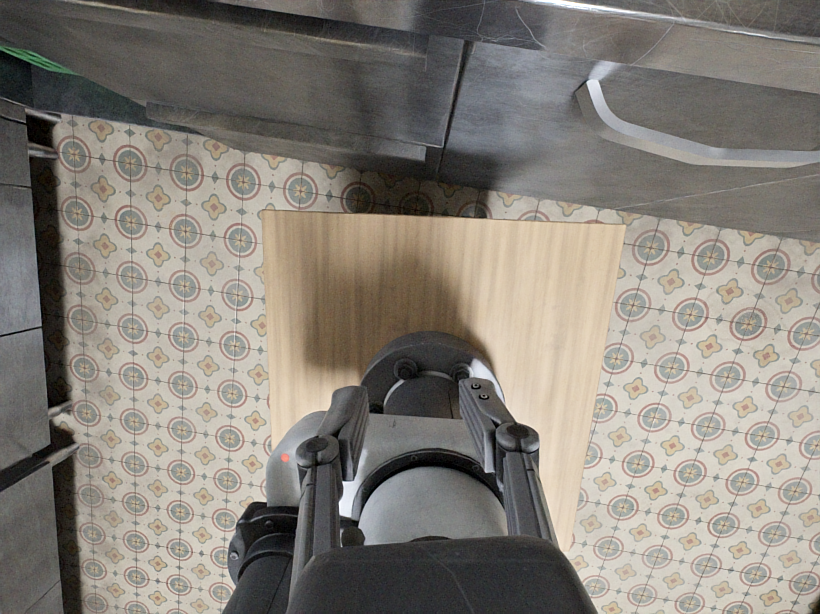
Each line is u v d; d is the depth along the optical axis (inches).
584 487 49.62
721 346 44.29
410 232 14.26
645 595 52.98
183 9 10.24
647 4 7.47
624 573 52.34
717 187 21.81
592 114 12.21
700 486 48.61
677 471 48.31
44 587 48.24
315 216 14.33
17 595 44.66
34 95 36.07
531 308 14.66
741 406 45.83
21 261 38.84
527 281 14.42
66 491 54.68
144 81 19.42
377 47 10.20
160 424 51.17
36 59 32.43
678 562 51.43
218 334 47.65
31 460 45.86
